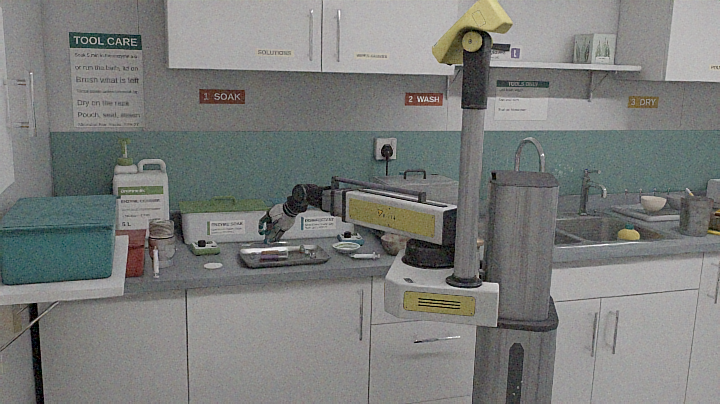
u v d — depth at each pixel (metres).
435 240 1.725
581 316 2.402
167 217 2.343
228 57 2.145
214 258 2.133
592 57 2.741
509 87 2.828
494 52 2.600
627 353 2.501
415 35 2.323
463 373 2.293
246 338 2.028
